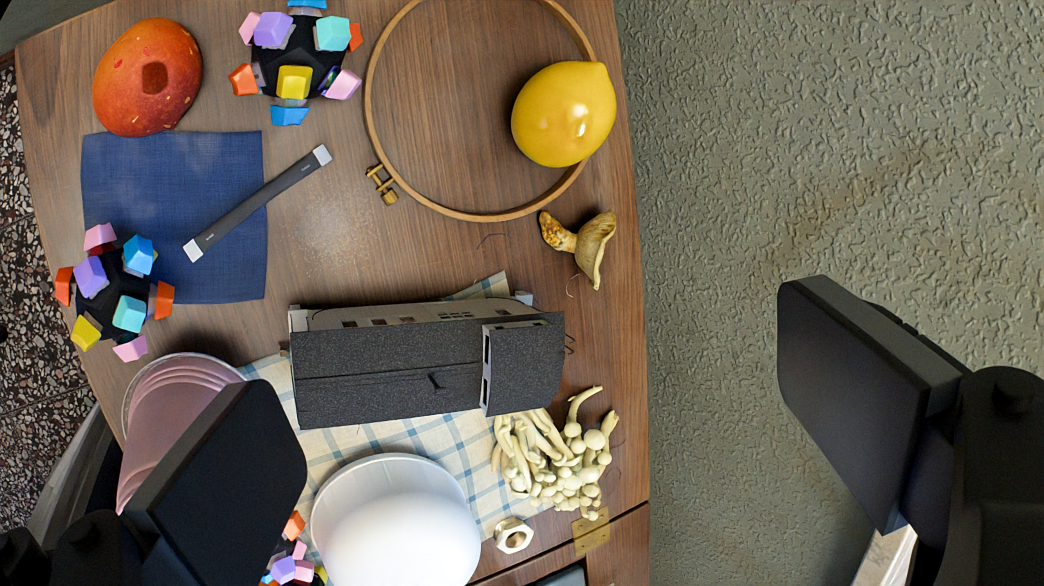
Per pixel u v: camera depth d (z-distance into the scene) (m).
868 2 0.234
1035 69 0.152
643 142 0.486
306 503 0.363
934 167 0.236
